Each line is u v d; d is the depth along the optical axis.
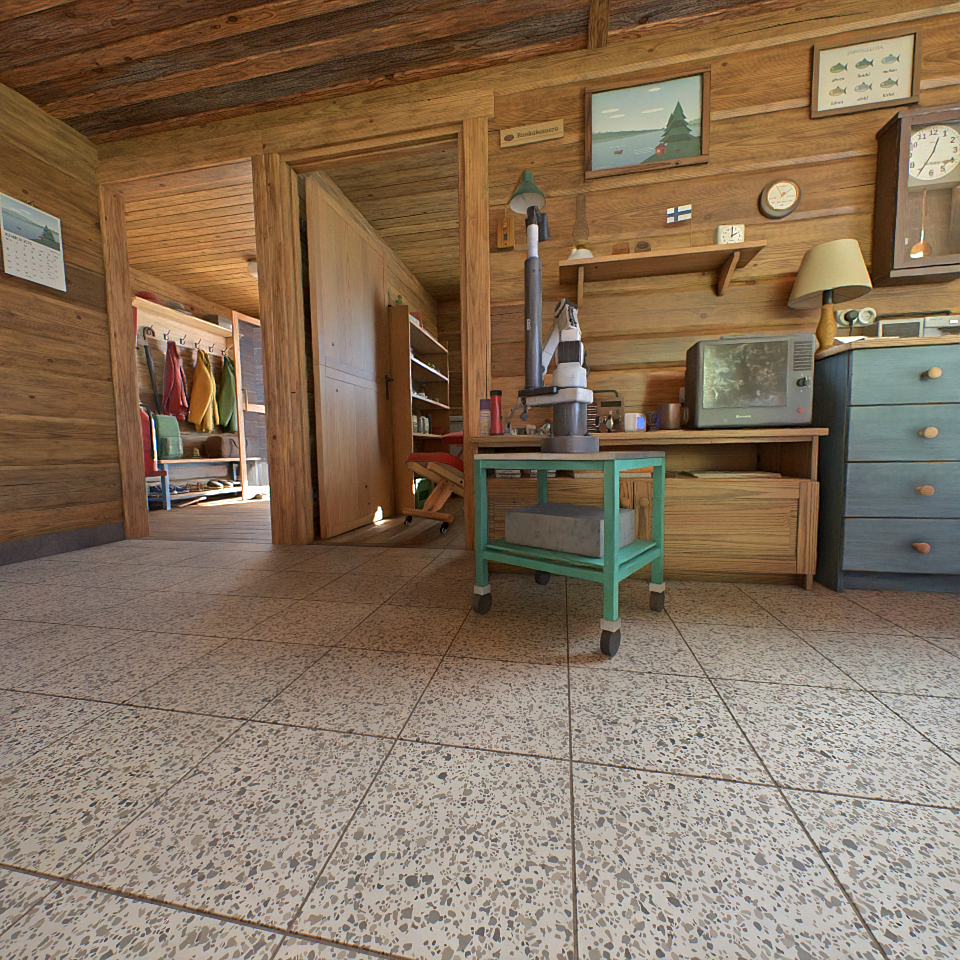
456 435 2.847
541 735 0.740
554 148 1.892
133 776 0.661
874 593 1.412
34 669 0.998
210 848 0.538
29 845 0.546
